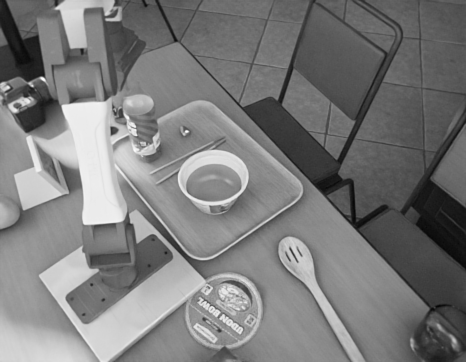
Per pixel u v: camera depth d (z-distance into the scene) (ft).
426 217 5.592
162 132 3.627
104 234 2.419
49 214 3.139
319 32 4.413
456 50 8.346
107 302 2.632
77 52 8.297
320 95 7.544
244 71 7.947
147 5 9.282
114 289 2.653
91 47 2.105
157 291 2.711
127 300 2.675
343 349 2.556
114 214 2.384
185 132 3.559
